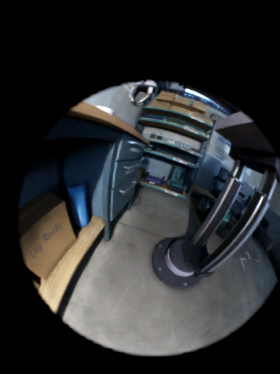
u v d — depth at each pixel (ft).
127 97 1.504
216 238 3.837
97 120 0.444
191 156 5.731
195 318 1.119
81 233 1.553
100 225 1.904
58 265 0.840
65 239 1.070
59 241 0.925
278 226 3.543
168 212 4.417
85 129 0.438
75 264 1.044
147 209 4.128
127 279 1.718
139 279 1.799
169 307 1.368
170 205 5.067
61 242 0.974
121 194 2.171
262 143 0.315
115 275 1.700
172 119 3.505
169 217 4.104
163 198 5.555
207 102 2.168
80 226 1.627
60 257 0.942
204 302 1.484
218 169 5.890
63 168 1.377
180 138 5.158
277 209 3.856
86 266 1.573
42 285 0.372
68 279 0.787
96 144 1.152
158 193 5.984
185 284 1.736
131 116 2.980
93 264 1.691
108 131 0.770
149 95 0.410
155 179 6.166
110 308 1.064
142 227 3.170
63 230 1.002
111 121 0.586
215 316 1.076
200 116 2.922
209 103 2.197
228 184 1.482
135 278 1.793
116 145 1.123
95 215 2.084
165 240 2.770
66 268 0.899
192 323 1.009
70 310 0.589
